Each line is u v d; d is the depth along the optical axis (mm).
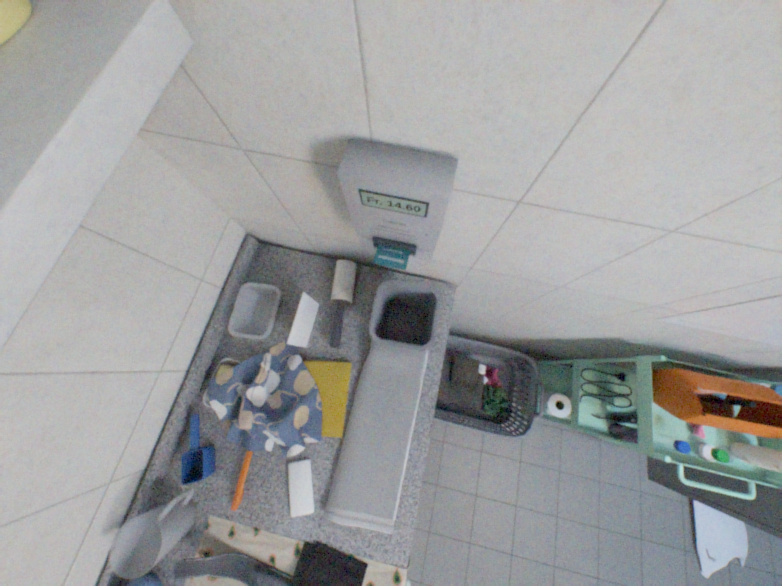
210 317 644
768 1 154
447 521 1303
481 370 1387
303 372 616
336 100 277
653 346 861
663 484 1035
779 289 416
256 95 294
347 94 268
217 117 338
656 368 810
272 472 578
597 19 177
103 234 396
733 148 235
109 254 409
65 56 187
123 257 429
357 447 587
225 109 323
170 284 521
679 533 1289
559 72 210
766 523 747
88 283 391
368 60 233
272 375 631
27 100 176
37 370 356
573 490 1338
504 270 574
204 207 560
